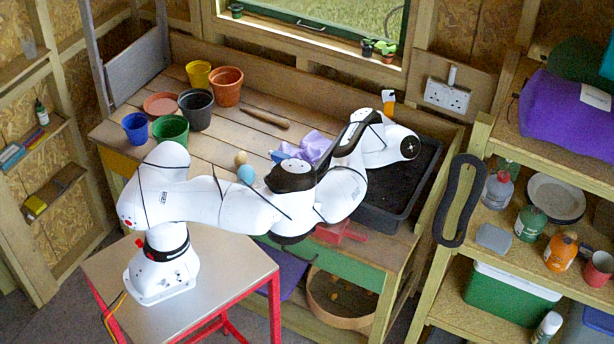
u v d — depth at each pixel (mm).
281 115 2101
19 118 2035
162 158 1310
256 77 2163
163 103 2142
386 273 1667
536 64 1536
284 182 1252
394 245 1682
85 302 2466
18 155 1977
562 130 1200
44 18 1871
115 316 1436
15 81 1900
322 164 1769
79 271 2589
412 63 1782
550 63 1380
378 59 1888
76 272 2583
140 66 2172
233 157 1937
